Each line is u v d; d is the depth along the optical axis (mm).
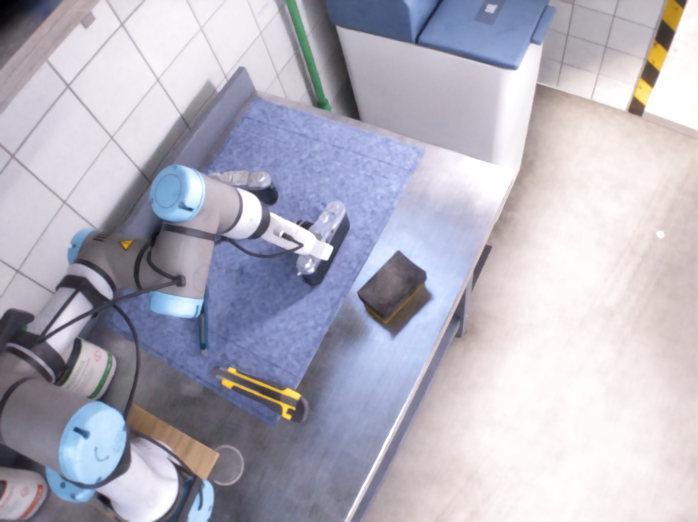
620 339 1647
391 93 1475
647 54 1721
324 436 806
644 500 1423
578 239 1819
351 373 842
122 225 957
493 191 938
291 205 989
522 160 1992
